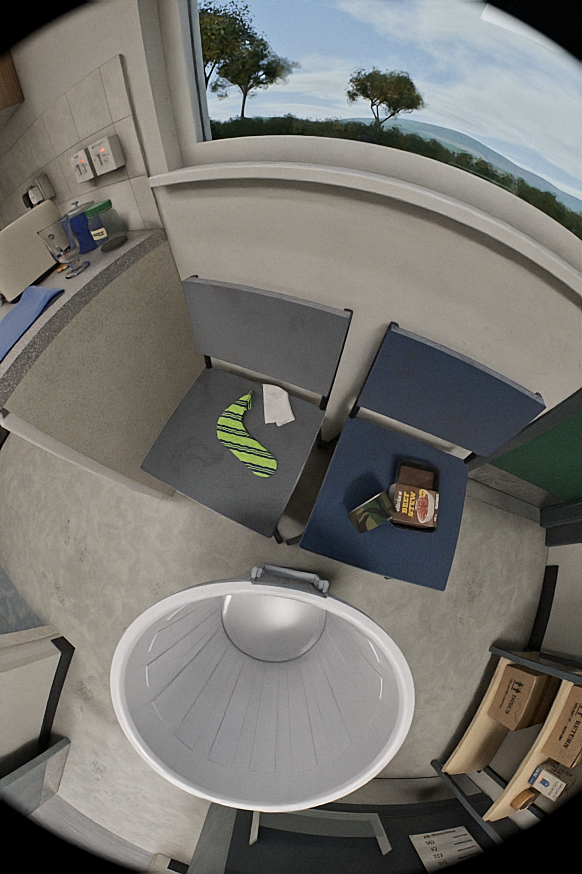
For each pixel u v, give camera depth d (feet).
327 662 2.020
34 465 3.613
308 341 1.732
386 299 1.506
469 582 2.853
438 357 1.415
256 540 3.266
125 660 0.881
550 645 1.708
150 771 1.229
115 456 2.109
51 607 2.479
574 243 0.583
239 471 2.138
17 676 1.053
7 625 2.061
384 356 1.603
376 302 1.563
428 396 1.675
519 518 3.229
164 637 1.324
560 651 1.458
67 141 0.716
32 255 1.135
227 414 2.308
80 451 1.664
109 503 3.406
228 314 1.808
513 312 1.078
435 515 1.817
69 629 2.367
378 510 1.650
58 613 2.458
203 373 2.603
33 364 1.056
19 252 1.013
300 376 2.046
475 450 1.856
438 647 2.436
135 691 0.867
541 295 0.877
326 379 1.958
